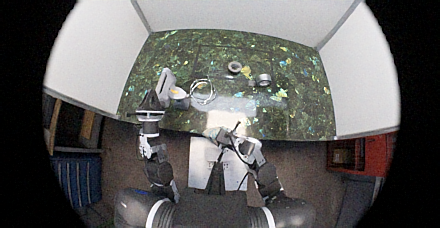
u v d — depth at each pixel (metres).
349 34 0.448
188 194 0.201
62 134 0.798
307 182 1.146
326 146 1.270
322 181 1.130
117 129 1.339
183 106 0.632
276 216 0.136
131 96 0.710
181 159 1.259
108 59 0.531
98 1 0.283
